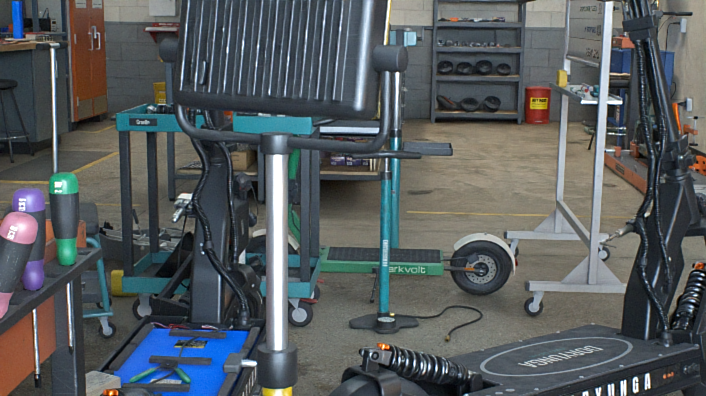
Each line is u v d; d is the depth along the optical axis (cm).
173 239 448.4
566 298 392.3
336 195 611.4
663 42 887.7
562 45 1055.7
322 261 386.6
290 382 100.5
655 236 264.0
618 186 657.9
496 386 221.2
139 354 244.5
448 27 1059.7
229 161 267.3
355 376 214.5
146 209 559.9
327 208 569.7
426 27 398.9
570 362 238.4
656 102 256.3
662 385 240.7
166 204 575.4
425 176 688.9
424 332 347.6
